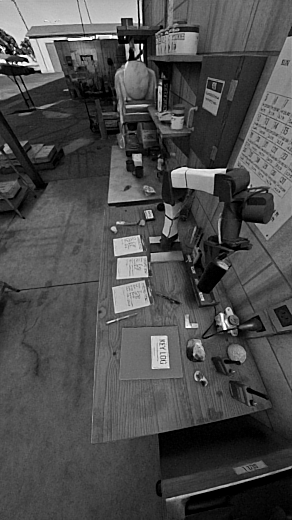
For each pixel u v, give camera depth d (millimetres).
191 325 672
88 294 1665
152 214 1072
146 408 513
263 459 299
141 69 1435
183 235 981
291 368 430
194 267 784
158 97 1136
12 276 1793
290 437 447
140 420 495
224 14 502
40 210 2516
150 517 834
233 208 388
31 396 1162
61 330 1452
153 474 935
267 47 373
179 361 579
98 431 478
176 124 861
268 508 217
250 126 471
